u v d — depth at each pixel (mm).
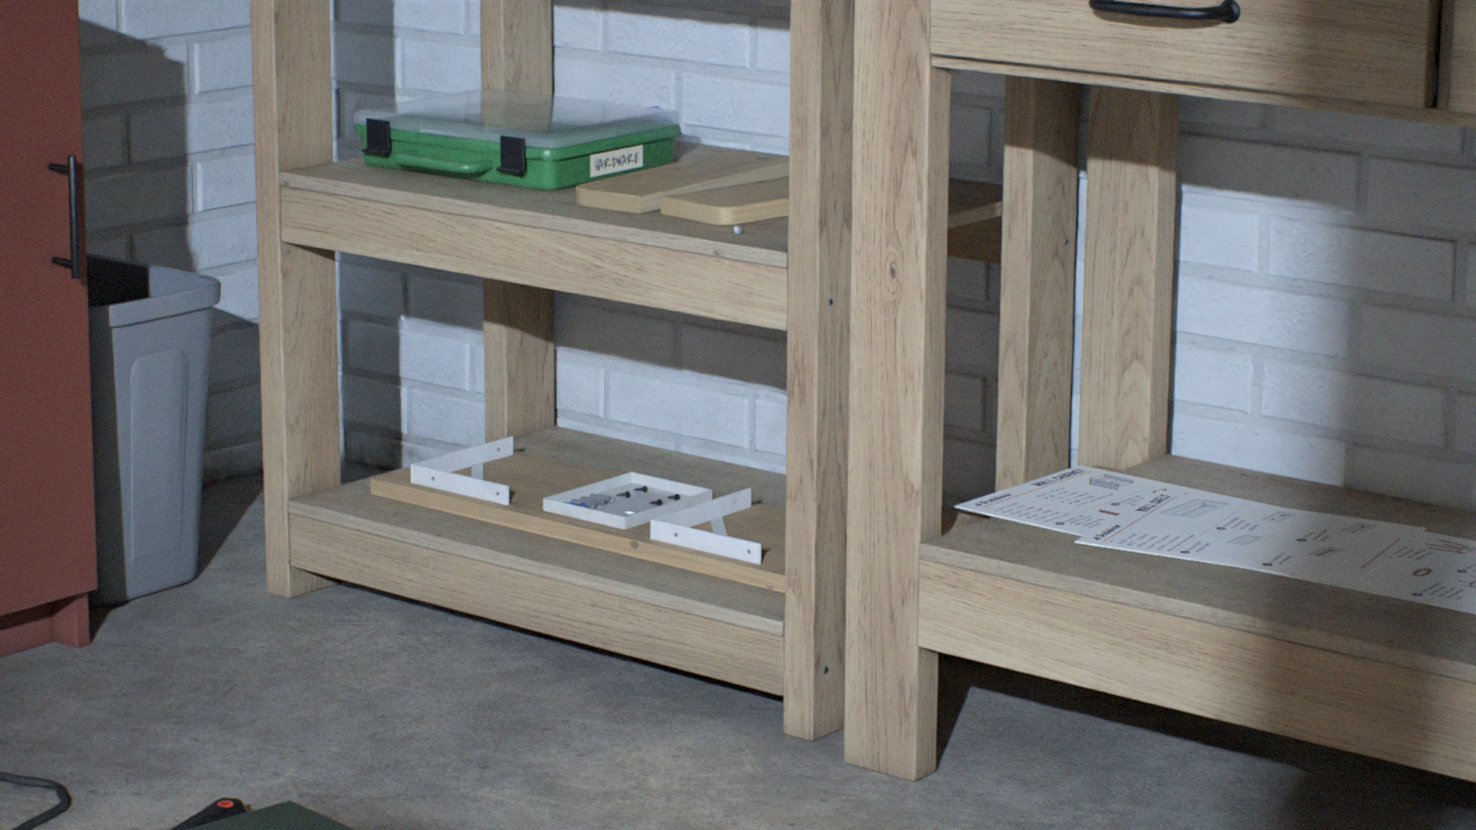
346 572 3756
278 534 3814
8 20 3402
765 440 3956
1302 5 2798
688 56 3921
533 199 3539
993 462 3748
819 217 3229
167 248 4185
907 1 3076
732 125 3898
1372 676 2894
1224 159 3483
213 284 3787
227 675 3556
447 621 3747
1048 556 3142
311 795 3202
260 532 4097
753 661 3391
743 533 3599
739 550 3499
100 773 3258
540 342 4095
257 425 4357
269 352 3766
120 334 3697
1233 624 2975
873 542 3222
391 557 3704
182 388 3787
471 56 4144
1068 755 3325
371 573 3730
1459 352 3350
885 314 3160
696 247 3333
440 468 3828
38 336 3501
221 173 4236
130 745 3337
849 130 3245
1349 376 3436
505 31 3957
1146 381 3477
